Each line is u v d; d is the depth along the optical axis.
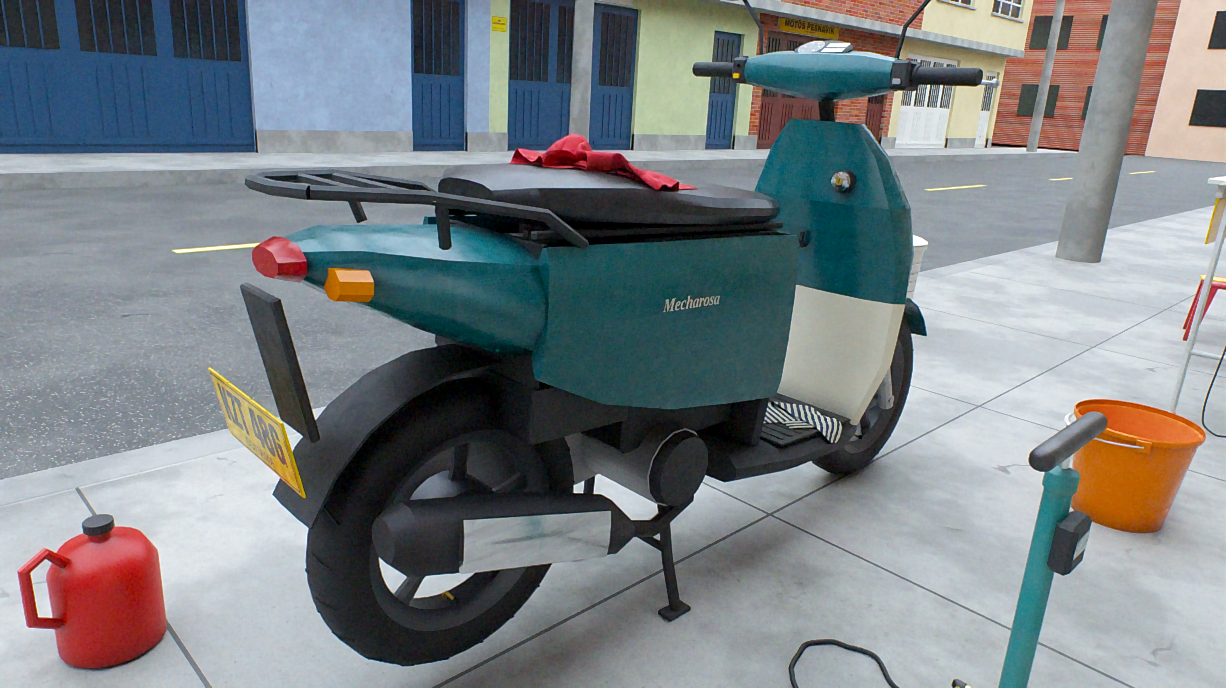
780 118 17.108
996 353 3.409
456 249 1.075
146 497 1.875
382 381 1.163
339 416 1.133
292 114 10.068
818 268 1.816
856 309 1.790
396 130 11.077
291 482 0.992
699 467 1.493
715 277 1.353
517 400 1.208
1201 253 6.448
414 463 1.173
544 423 1.209
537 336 1.132
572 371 1.178
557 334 1.136
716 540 1.837
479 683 1.355
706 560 1.755
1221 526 2.041
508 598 1.373
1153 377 3.212
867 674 1.432
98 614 1.305
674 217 1.261
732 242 1.376
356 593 1.153
